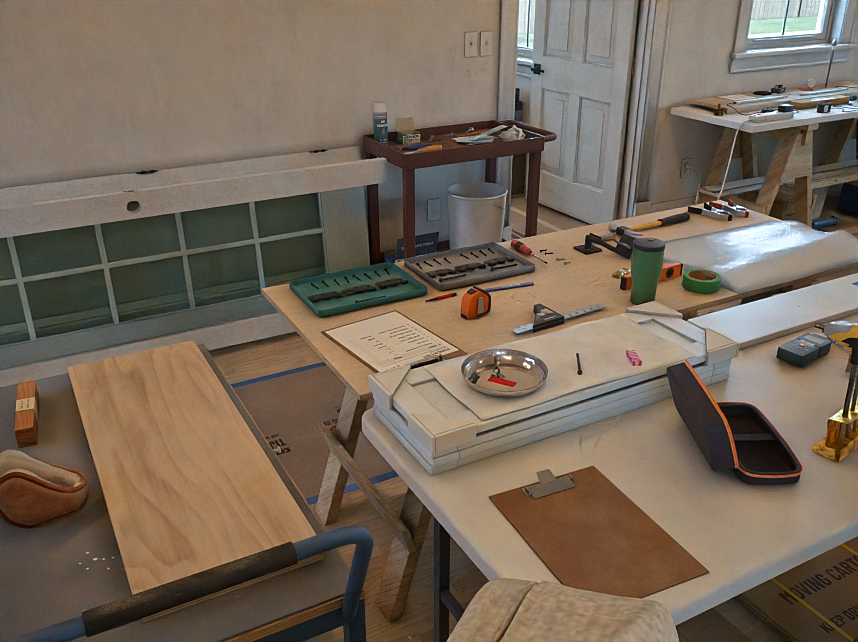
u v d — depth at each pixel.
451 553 2.446
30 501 1.383
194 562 1.290
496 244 2.598
